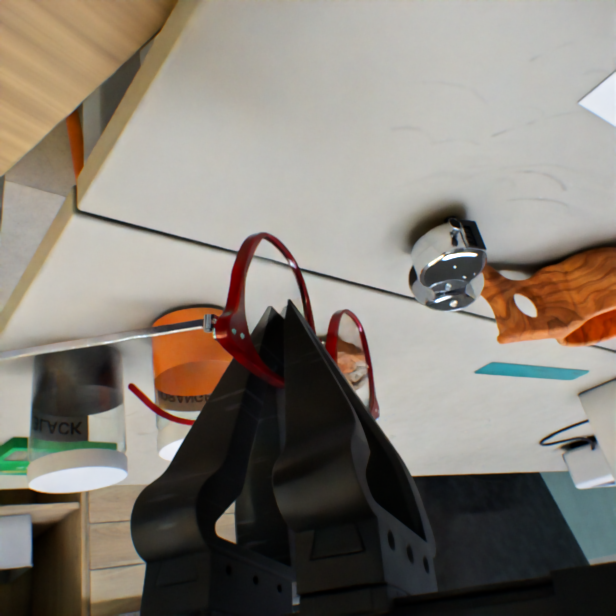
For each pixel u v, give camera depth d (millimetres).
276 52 258
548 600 97
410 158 339
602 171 389
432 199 379
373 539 115
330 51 263
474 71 290
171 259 382
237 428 151
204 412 160
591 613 93
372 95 291
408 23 258
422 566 134
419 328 564
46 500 2201
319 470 119
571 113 331
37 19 258
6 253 1495
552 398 915
